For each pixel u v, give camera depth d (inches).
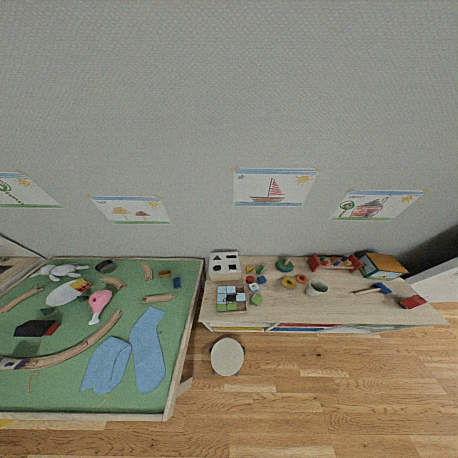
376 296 29.72
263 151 19.06
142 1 11.00
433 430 27.88
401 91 14.59
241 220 28.99
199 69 13.60
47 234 33.15
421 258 39.54
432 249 36.15
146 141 18.30
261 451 25.98
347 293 30.19
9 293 31.77
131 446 26.29
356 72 13.64
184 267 37.71
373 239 33.28
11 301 29.99
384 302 28.74
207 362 35.49
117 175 21.87
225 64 13.35
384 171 20.96
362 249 36.48
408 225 29.58
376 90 14.56
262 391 31.75
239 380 33.07
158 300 30.46
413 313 27.12
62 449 26.00
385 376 33.75
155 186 23.25
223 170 21.10
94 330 26.31
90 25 11.83
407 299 27.39
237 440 26.86
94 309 27.77
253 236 32.90
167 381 21.24
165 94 14.95
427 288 35.95
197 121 16.66
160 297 30.88
